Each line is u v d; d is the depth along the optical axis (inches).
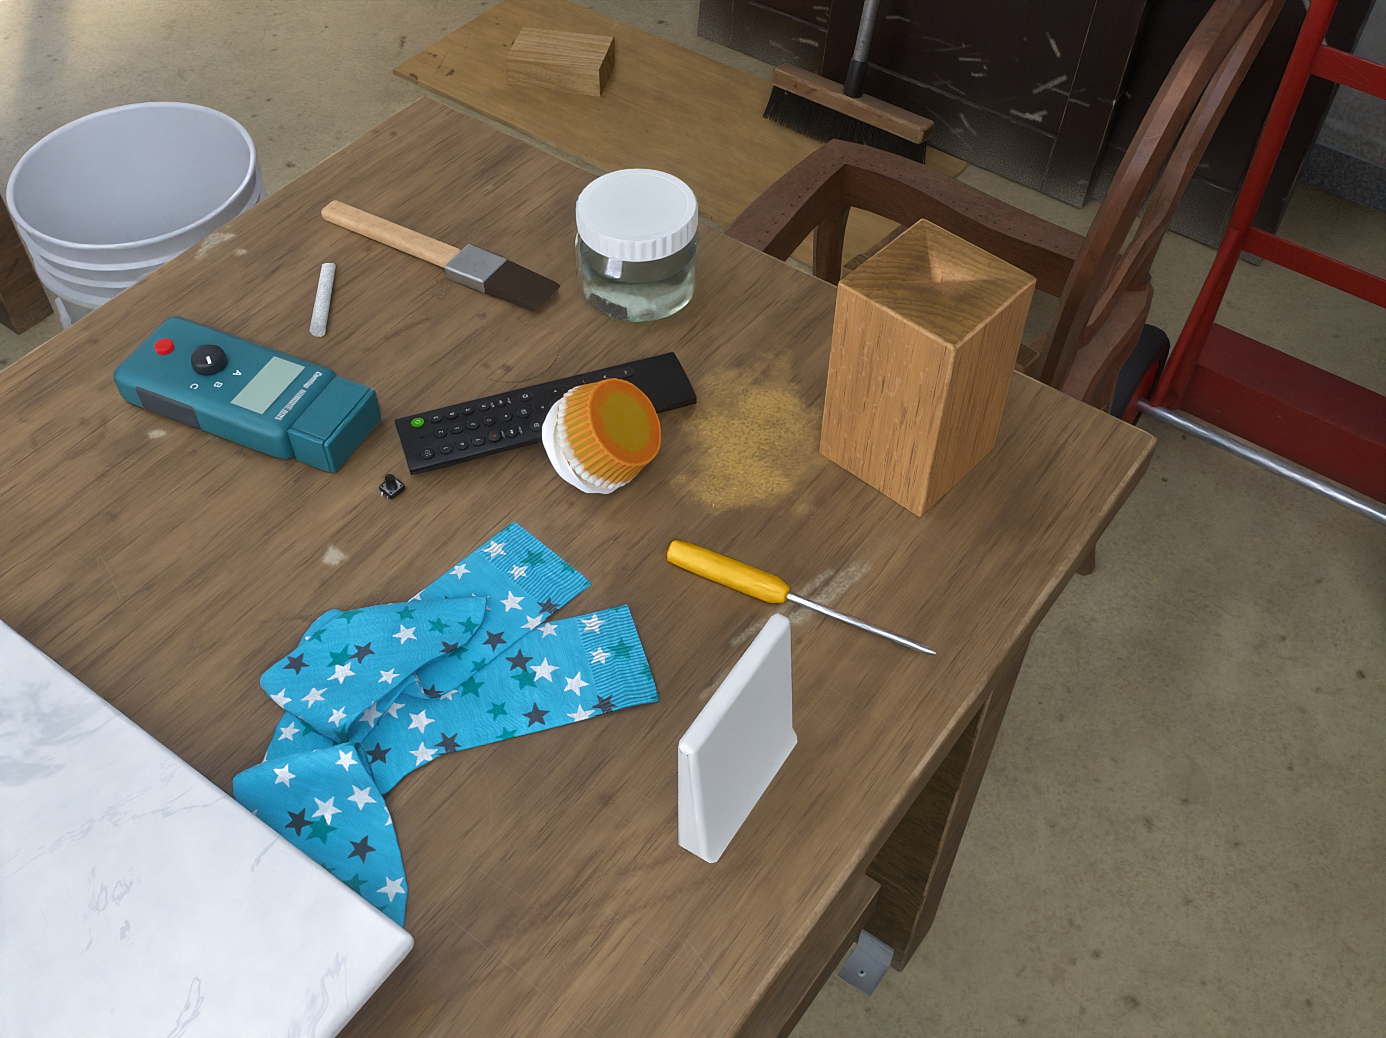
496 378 35.55
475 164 41.55
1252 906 57.44
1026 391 35.38
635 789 27.86
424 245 38.37
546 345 36.37
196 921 24.23
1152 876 58.31
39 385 35.28
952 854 50.49
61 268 64.63
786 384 35.48
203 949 23.90
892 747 28.53
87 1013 23.14
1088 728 63.05
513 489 33.08
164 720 28.81
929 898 51.10
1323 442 71.96
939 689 29.46
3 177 89.68
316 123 93.76
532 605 30.69
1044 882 58.11
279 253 38.77
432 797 27.70
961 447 32.06
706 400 35.08
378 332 36.66
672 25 102.23
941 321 28.89
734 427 34.47
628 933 25.88
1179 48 80.49
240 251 38.82
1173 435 75.17
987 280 29.77
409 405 34.89
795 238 59.74
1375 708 63.82
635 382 34.48
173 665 29.71
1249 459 68.67
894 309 29.13
